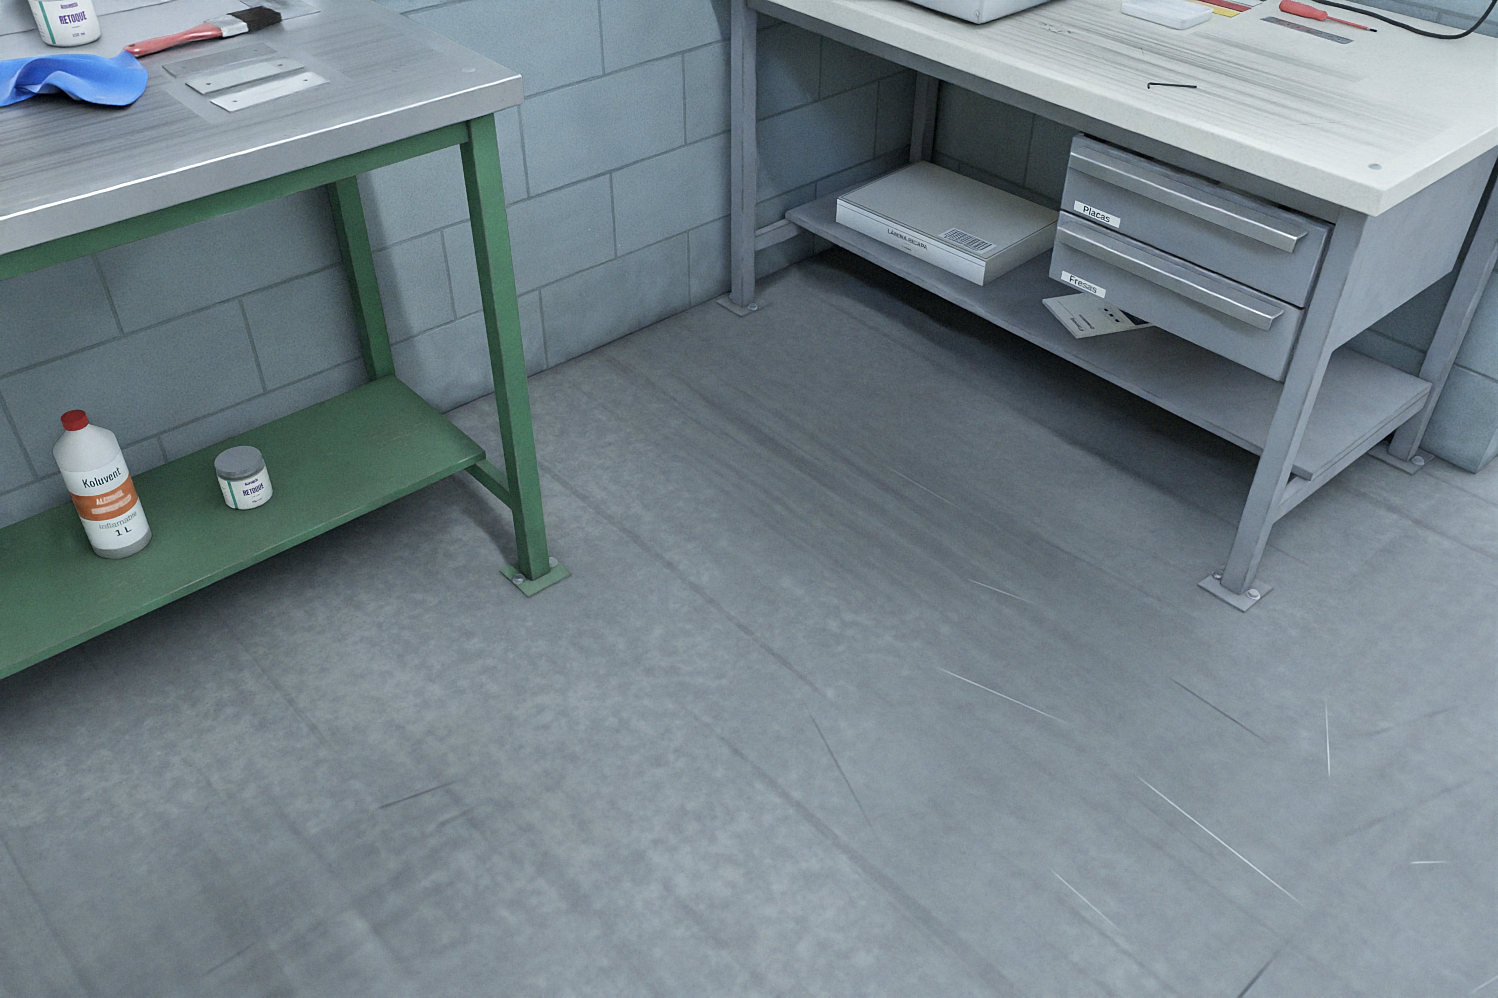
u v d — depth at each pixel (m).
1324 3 2.292
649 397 2.696
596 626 2.154
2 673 1.821
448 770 1.912
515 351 1.957
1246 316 1.924
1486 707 2.022
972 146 3.113
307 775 1.904
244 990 1.634
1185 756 1.940
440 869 1.776
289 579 2.244
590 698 2.026
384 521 2.370
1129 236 2.076
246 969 1.657
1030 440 2.580
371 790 1.883
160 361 2.181
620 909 1.727
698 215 2.863
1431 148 1.801
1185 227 1.980
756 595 2.216
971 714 2.003
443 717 1.994
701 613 2.180
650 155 2.687
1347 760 1.936
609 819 1.843
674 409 2.662
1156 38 2.157
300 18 1.854
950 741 1.960
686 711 2.006
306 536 2.060
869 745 1.953
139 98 1.611
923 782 1.898
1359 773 1.917
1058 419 2.639
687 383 2.739
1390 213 1.937
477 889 1.751
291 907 1.729
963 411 2.660
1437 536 2.349
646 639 2.130
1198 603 2.205
